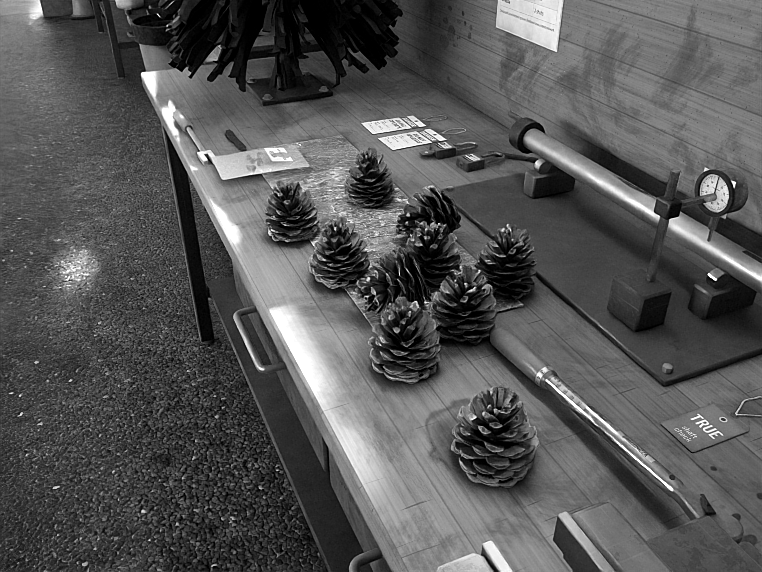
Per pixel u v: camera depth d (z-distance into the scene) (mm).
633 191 1067
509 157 1428
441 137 1529
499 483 722
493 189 1291
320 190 1308
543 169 1241
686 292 1005
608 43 1224
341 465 781
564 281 1031
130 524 1785
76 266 2831
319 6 1547
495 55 1554
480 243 1146
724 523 633
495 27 1530
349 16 1514
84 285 2714
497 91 1578
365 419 810
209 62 3561
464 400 836
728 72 1014
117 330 2470
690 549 529
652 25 1125
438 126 1588
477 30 1598
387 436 788
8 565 1689
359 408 826
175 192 2089
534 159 1414
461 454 758
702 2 1029
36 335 2450
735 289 939
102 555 1710
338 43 1505
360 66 1586
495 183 1312
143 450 1996
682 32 1074
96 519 1799
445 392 848
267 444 2011
